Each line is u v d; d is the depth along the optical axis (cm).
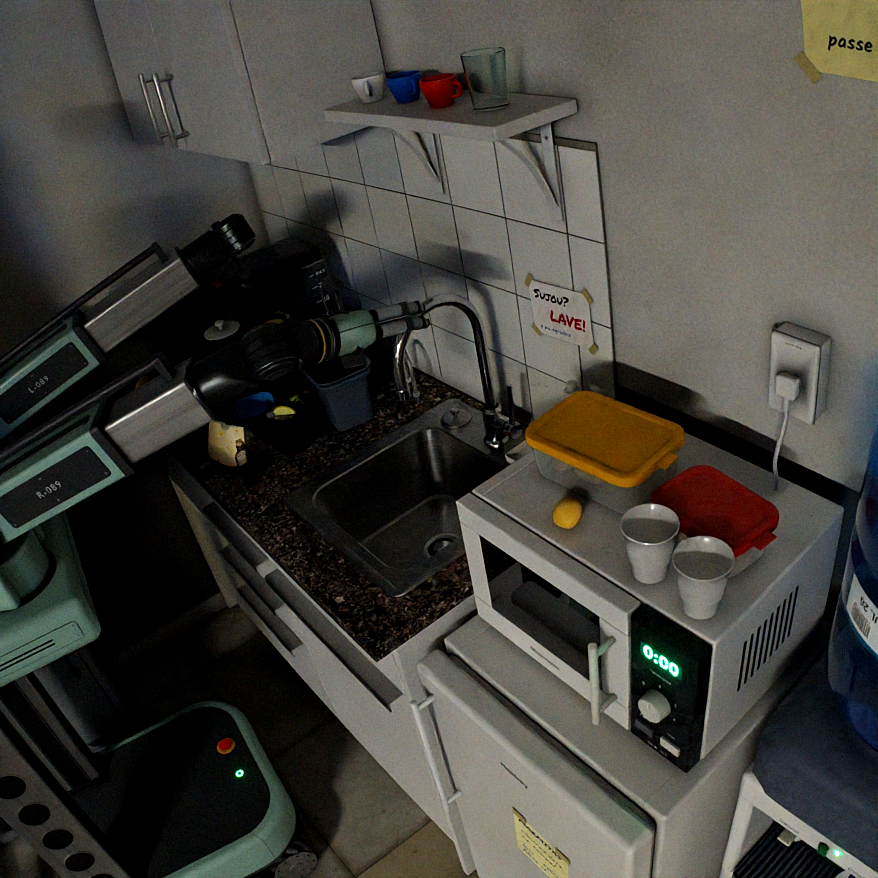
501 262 148.4
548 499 114.0
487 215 144.8
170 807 176.7
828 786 84.1
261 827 169.2
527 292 146.4
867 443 100.5
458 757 134.5
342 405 175.1
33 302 195.8
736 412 119.1
